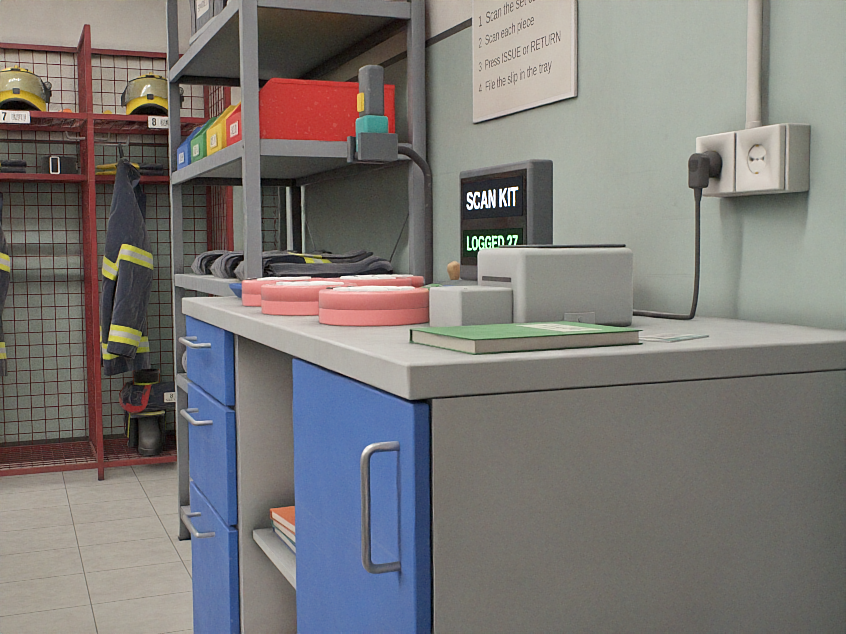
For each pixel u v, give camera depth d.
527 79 2.009
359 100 1.818
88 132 4.278
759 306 1.419
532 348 1.039
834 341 1.131
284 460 1.824
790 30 1.345
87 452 4.599
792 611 1.132
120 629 2.675
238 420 1.795
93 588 2.999
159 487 4.254
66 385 4.843
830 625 1.154
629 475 1.039
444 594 0.968
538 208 1.487
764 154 1.329
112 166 4.661
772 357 1.099
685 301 1.575
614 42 1.734
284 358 1.813
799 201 1.340
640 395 1.038
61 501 4.032
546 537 1.006
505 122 2.125
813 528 1.136
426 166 1.869
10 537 3.535
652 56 1.634
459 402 0.961
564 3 1.867
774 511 1.113
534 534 1.001
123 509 3.901
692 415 1.064
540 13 1.952
